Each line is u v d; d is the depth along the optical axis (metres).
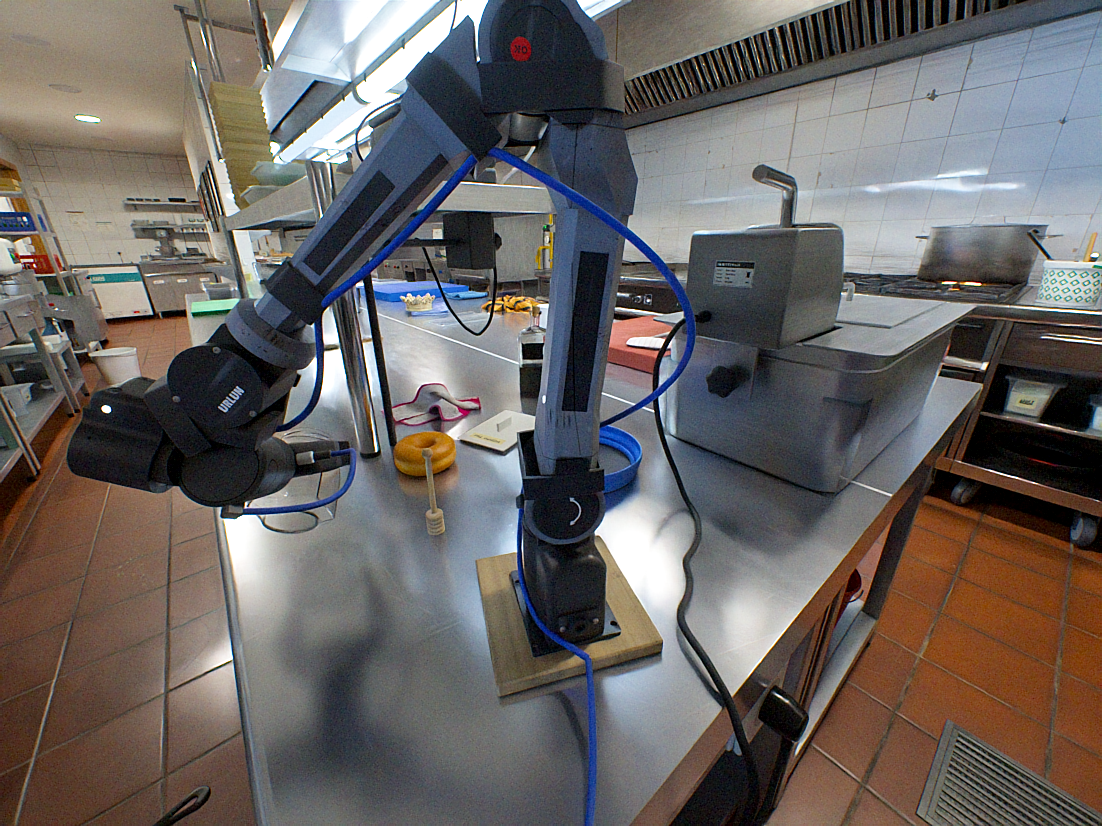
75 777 0.989
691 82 3.030
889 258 2.578
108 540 1.778
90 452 0.276
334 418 0.842
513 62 0.216
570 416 0.307
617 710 0.316
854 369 0.506
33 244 5.842
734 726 0.307
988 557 1.610
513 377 1.072
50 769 1.004
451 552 0.478
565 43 0.217
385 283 3.141
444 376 1.088
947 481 2.103
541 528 0.322
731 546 0.480
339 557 0.473
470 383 1.033
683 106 3.234
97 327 3.556
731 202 3.220
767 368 0.578
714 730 0.317
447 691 0.331
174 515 1.935
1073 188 1.997
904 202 2.466
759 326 0.507
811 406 0.547
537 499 0.310
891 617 1.366
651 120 3.524
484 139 0.222
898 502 0.613
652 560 0.461
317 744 0.297
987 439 2.030
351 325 0.612
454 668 0.349
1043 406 1.684
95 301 5.180
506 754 0.290
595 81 0.222
